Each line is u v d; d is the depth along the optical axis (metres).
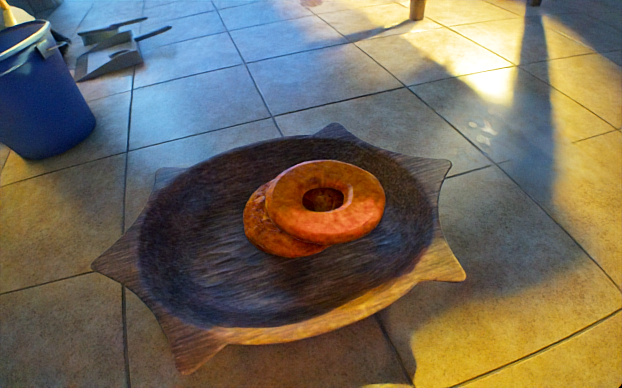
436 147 0.570
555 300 0.366
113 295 0.428
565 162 0.516
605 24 0.921
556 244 0.417
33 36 0.493
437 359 0.339
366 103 0.680
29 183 0.609
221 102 0.735
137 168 0.605
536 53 0.782
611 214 0.439
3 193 0.598
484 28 0.905
